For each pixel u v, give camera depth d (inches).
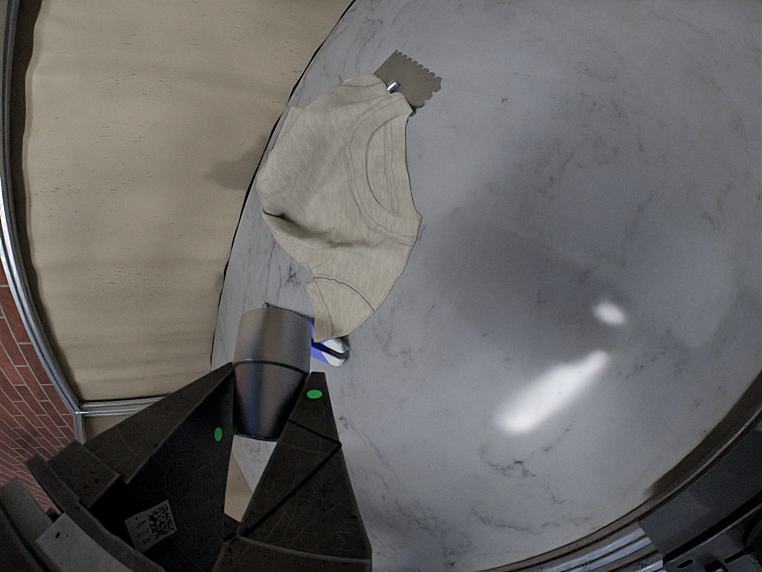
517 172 7.49
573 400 6.39
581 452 5.94
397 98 9.48
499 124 7.68
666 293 4.56
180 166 15.55
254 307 19.61
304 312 14.90
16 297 6.28
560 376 6.74
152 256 18.05
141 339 21.61
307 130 10.22
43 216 7.54
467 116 8.42
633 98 4.30
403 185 10.34
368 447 11.93
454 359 9.12
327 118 9.92
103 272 15.11
